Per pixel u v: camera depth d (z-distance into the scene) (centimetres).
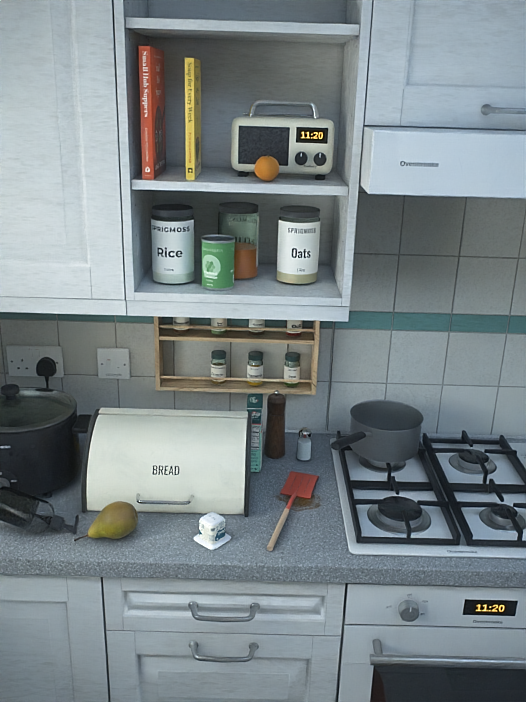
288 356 185.2
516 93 137.3
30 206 145.2
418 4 132.6
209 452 158.8
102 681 154.8
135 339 188.5
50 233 147.1
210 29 134.5
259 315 153.6
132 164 145.6
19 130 140.0
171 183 144.6
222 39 160.7
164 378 191.6
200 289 155.0
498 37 133.9
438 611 147.6
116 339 188.6
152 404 195.1
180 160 171.1
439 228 177.9
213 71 164.1
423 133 128.4
